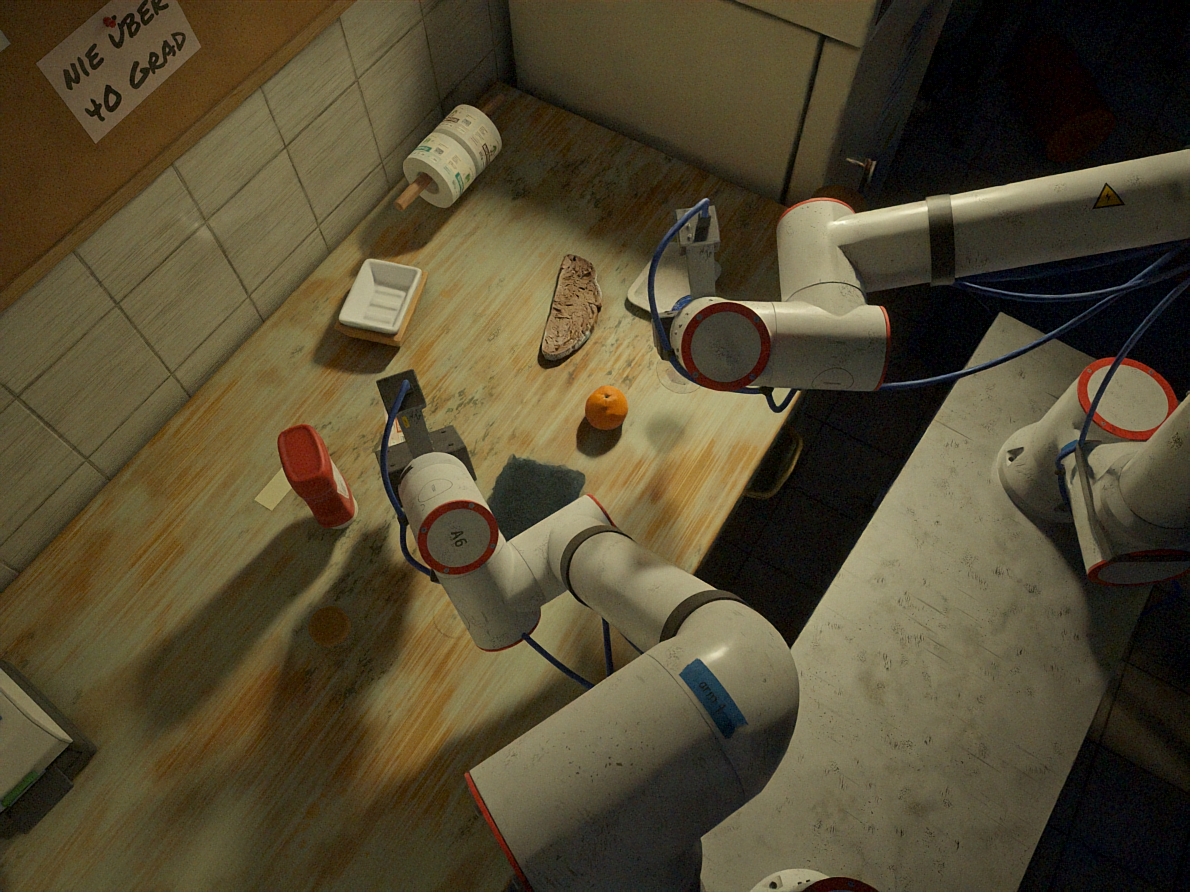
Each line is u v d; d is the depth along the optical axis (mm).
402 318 1235
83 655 1065
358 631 1078
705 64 1304
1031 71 2551
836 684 1137
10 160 854
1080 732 1110
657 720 548
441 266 1337
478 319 1292
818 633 1168
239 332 1267
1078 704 1126
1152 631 1946
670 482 1170
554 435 1203
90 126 908
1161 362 1891
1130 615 1179
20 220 891
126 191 975
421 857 963
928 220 817
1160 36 2839
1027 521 1242
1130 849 1746
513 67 1566
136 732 1023
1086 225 783
